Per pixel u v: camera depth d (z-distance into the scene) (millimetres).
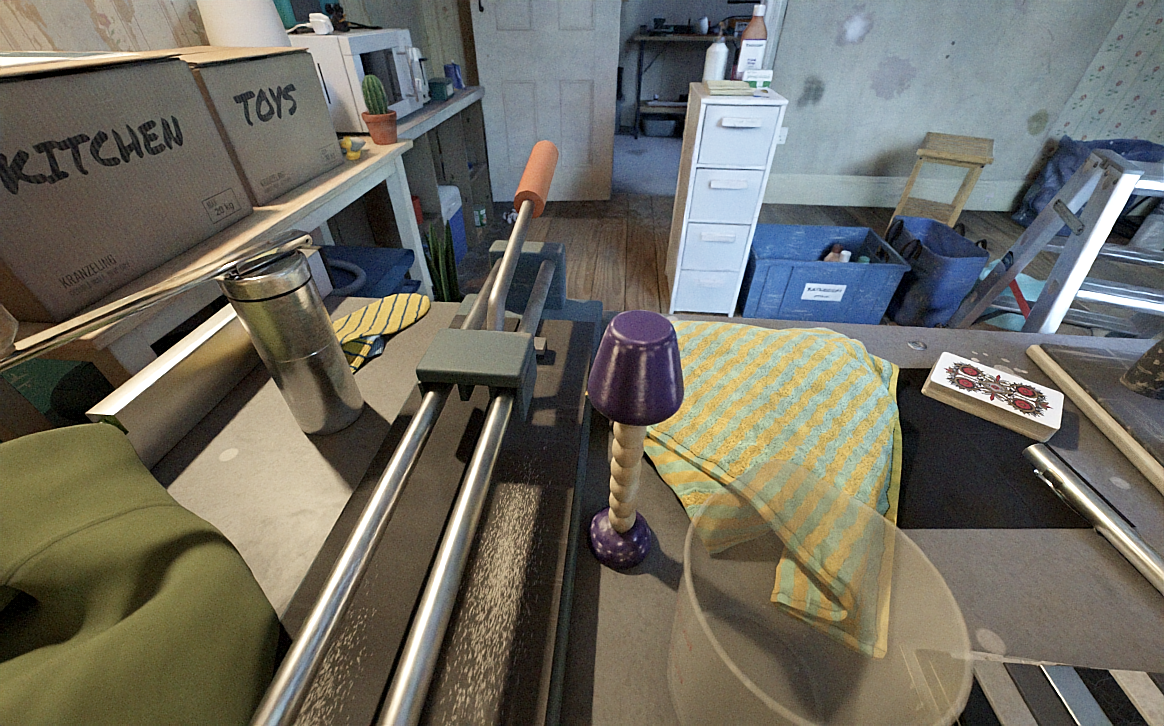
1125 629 253
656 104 4444
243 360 420
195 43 1246
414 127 1572
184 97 714
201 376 377
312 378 333
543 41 2475
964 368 407
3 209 508
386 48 1484
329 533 276
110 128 612
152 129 667
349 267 1153
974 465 342
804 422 326
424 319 500
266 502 318
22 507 237
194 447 357
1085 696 214
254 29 1045
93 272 600
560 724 220
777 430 306
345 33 1365
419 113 1746
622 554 275
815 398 342
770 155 1513
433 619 183
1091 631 252
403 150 1286
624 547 276
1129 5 2261
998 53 2428
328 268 538
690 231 1698
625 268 2276
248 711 185
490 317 339
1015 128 2631
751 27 1533
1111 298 1023
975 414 383
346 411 366
